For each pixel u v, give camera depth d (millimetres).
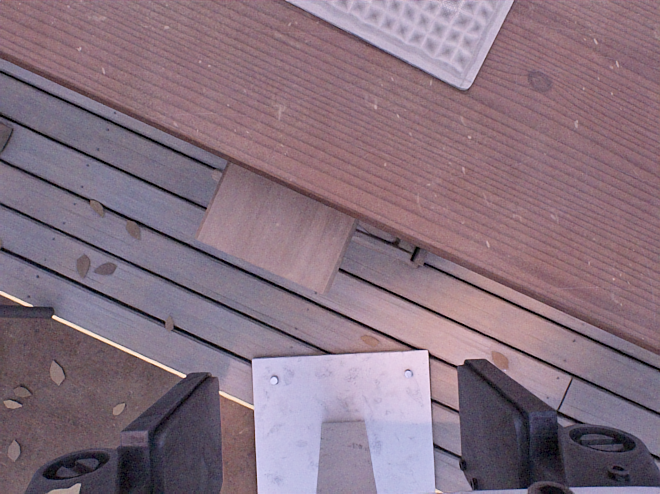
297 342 993
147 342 992
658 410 992
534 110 223
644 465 61
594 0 224
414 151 223
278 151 223
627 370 992
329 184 222
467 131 223
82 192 998
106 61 223
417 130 223
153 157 1000
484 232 222
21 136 1000
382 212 222
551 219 222
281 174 222
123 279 994
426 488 974
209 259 995
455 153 223
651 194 222
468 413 106
